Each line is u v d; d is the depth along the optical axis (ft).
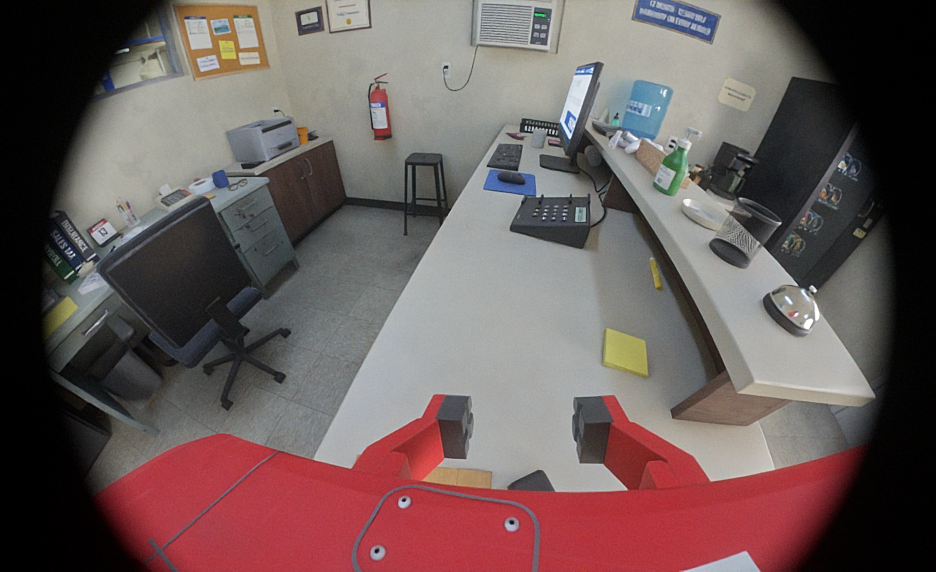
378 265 6.525
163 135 3.623
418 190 8.028
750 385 0.708
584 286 1.756
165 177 3.938
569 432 1.060
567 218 2.074
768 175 4.427
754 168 4.854
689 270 1.164
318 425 3.684
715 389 0.873
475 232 2.175
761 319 0.903
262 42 4.927
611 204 2.712
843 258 3.757
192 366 2.692
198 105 4.116
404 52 5.341
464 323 1.472
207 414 3.511
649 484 0.164
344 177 8.175
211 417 3.490
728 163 4.615
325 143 6.896
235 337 3.125
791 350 0.780
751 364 0.735
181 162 4.188
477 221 2.312
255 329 4.866
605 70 4.793
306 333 4.905
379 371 1.229
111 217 3.064
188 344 2.816
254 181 4.474
